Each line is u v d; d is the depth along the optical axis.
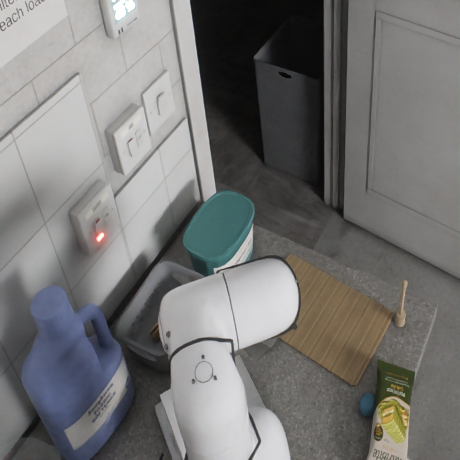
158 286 1.206
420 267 2.471
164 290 1.226
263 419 0.687
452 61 1.934
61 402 0.888
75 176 1.005
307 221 2.667
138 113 1.093
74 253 1.048
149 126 1.169
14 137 0.863
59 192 0.978
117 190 1.133
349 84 2.250
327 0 2.159
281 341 1.151
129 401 1.051
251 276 0.662
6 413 0.976
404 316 1.151
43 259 0.978
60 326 0.860
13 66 0.841
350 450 1.000
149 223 1.246
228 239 1.197
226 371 0.594
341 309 1.193
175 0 1.143
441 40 1.920
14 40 0.831
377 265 2.485
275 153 2.852
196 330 0.614
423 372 2.140
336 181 2.614
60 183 0.975
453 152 2.115
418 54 1.999
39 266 0.973
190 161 1.340
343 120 2.423
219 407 0.573
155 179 1.229
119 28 0.999
